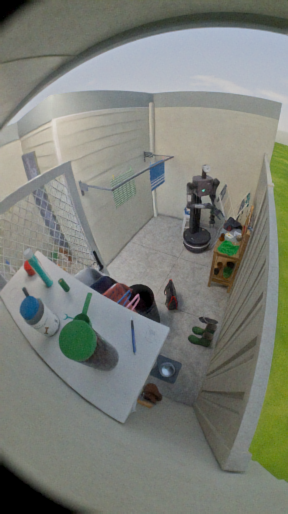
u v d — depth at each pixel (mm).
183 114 2426
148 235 3459
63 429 97
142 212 3459
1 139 951
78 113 1255
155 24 89
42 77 135
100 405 287
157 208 3961
